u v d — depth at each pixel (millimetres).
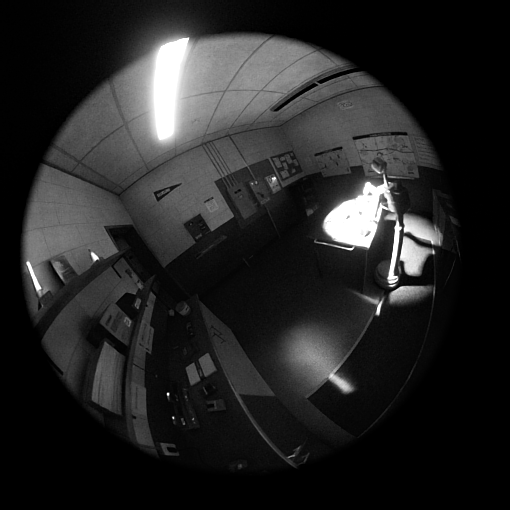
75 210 505
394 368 308
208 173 2460
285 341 1346
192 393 478
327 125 1797
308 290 1781
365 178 1992
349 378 598
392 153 937
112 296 686
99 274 626
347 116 1205
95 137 358
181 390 481
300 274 2123
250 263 2986
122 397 131
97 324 291
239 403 376
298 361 1062
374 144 1198
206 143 2255
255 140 2659
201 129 1609
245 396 500
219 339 1044
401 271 933
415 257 812
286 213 3490
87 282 433
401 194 466
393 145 779
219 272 3042
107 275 746
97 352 218
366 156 1588
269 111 1724
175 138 1461
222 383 505
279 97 1201
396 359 360
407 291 715
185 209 2453
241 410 338
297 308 1646
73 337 178
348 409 320
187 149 2093
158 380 513
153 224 2245
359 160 1825
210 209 2659
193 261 2744
